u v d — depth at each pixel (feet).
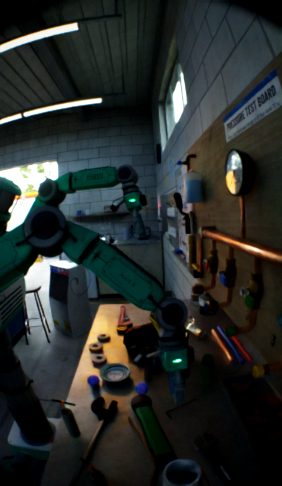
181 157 6.012
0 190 1.971
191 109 4.350
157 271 12.445
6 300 2.190
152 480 0.896
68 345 7.917
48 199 2.932
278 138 1.107
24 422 2.334
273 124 1.119
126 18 4.816
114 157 13.274
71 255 1.629
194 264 3.108
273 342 1.307
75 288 8.506
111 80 9.399
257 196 1.503
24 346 7.618
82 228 1.693
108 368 2.224
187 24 3.185
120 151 13.224
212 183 2.474
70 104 8.948
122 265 1.676
